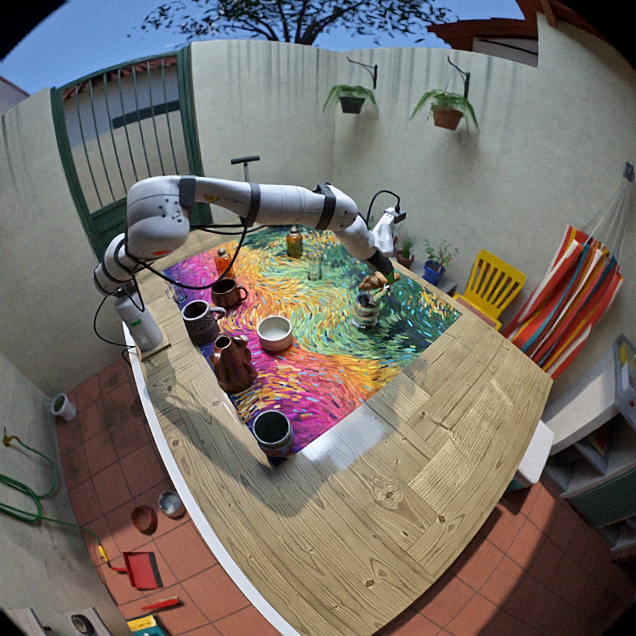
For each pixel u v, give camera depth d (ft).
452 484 1.631
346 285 3.230
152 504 3.627
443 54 2.499
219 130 4.221
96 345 5.188
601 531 1.999
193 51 2.424
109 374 5.564
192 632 1.897
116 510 3.350
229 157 4.847
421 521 1.460
